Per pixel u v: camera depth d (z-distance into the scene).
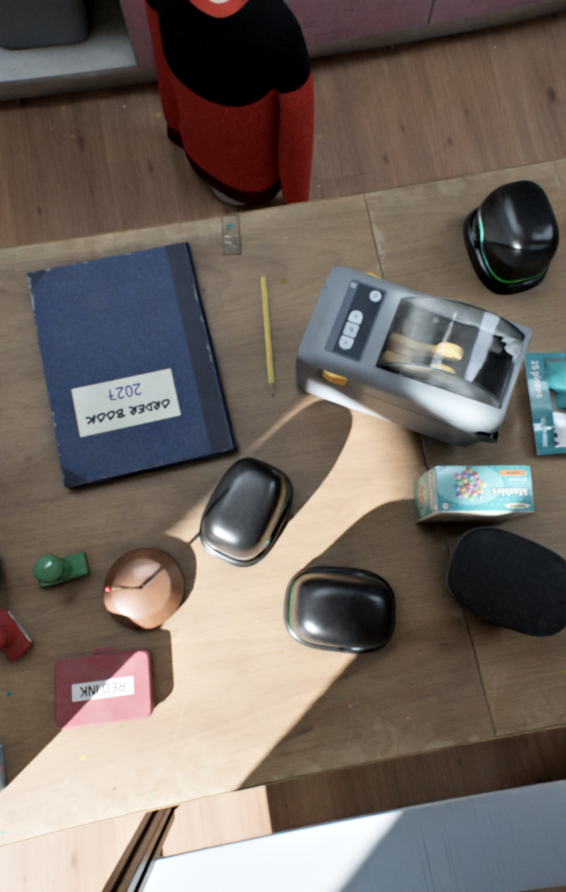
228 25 1.251
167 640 0.674
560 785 1.278
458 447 0.723
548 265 0.742
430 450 0.722
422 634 0.678
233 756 0.650
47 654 0.670
